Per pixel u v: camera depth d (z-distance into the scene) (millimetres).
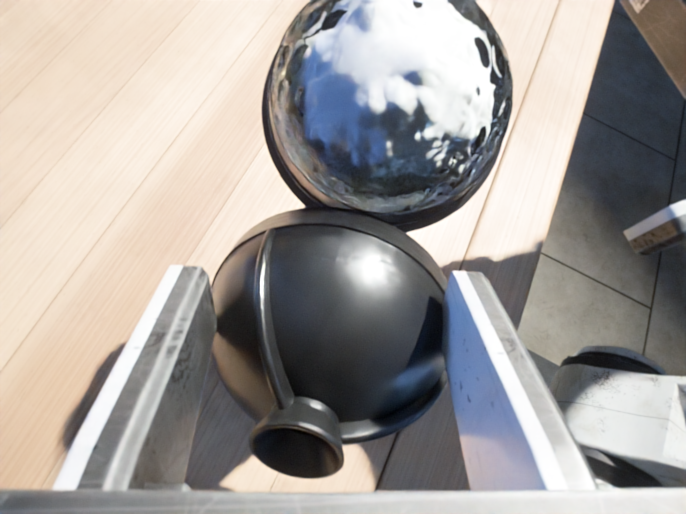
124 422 68
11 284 212
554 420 71
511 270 259
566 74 323
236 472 201
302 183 125
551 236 1371
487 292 102
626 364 548
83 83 255
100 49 265
